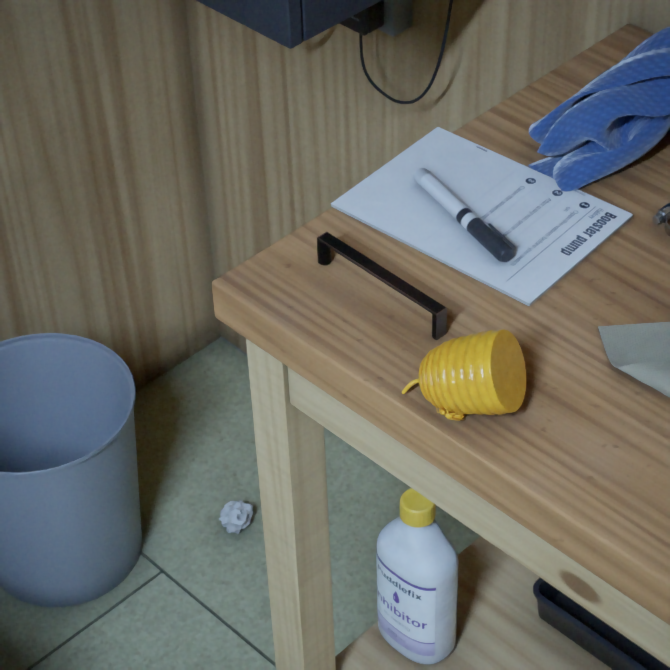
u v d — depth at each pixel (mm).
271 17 1359
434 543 1537
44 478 1919
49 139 2055
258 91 2095
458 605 1695
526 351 1195
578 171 1342
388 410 1168
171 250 2335
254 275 1273
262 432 1368
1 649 2062
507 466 1105
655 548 1044
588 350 1194
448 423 1139
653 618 1088
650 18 1536
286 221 2205
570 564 1130
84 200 2154
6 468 2190
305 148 2081
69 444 2210
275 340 1239
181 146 2245
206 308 2461
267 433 1362
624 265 1269
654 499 1077
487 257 1277
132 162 2188
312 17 1364
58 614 2103
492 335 1105
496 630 1668
